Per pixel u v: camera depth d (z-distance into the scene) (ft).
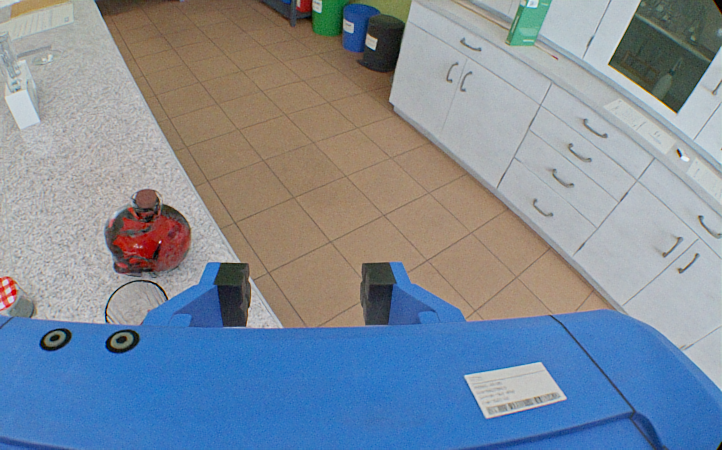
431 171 6.744
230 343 0.276
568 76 4.632
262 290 4.806
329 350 0.279
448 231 5.896
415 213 6.036
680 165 3.749
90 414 0.201
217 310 0.403
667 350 0.268
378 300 0.428
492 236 5.966
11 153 1.884
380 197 6.148
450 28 5.619
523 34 4.838
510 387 0.251
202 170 5.982
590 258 5.280
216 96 7.339
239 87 7.640
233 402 0.229
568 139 4.862
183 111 6.905
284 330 0.299
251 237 5.299
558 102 4.753
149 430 0.200
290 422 0.220
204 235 1.739
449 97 6.273
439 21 5.719
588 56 4.722
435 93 6.482
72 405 0.204
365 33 8.930
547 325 0.316
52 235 1.594
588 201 4.975
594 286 5.591
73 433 0.187
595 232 5.057
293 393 0.241
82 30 2.970
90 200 1.762
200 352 0.265
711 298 3.851
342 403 0.236
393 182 6.416
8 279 1.228
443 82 6.233
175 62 8.056
